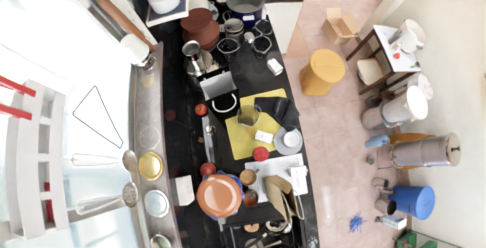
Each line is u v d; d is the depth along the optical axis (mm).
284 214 507
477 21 435
